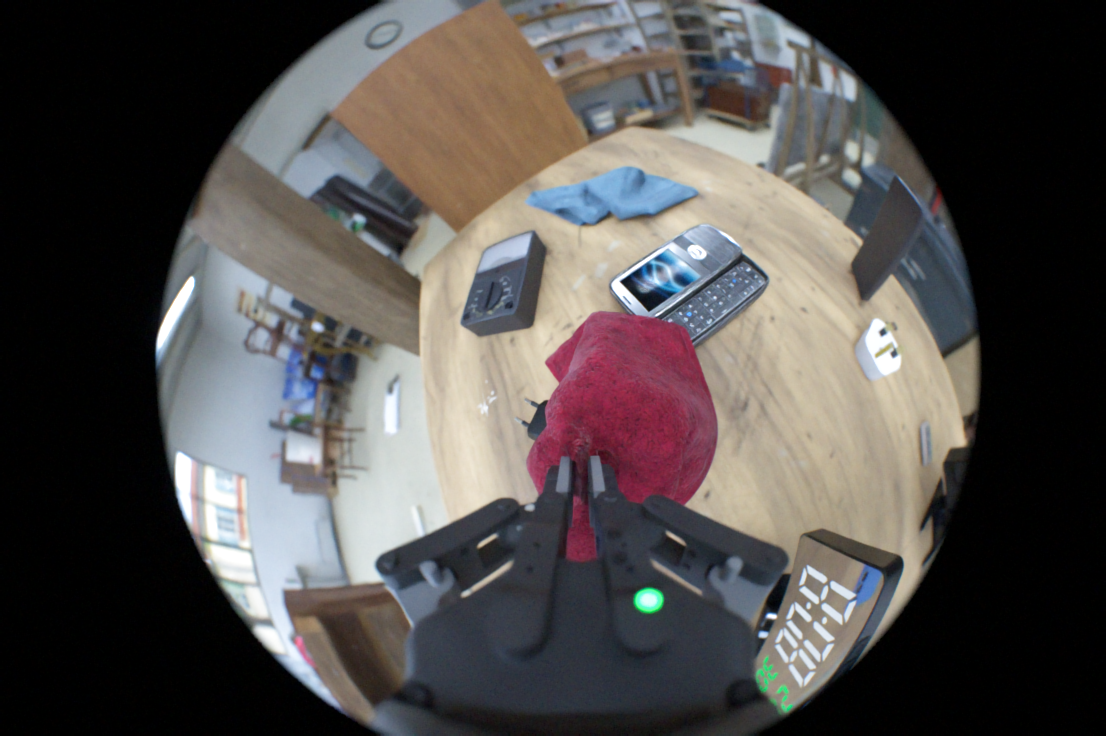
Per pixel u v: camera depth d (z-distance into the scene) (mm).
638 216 248
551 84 310
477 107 314
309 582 785
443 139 352
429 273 437
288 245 181
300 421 1817
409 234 2953
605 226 263
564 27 540
